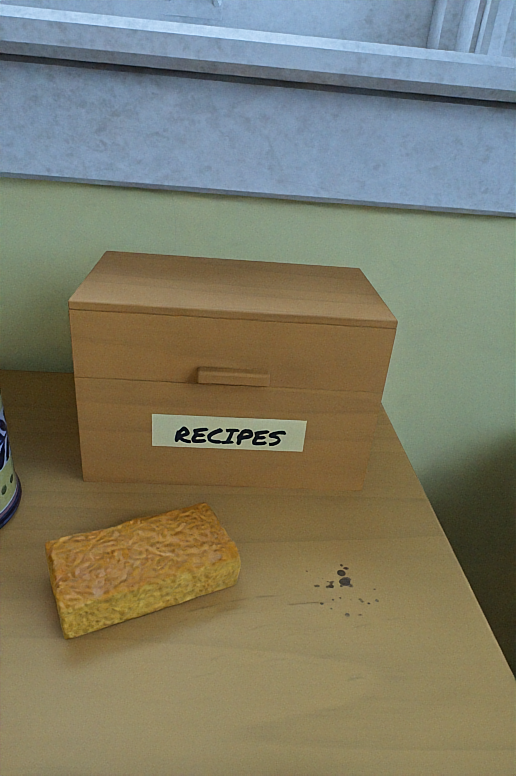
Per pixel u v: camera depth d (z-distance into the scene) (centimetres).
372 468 37.5
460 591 28.5
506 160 39.3
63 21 31.6
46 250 42.2
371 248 43.4
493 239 43.5
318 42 33.1
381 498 34.7
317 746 21.1
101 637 24.5
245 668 23.7
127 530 27.4
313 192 39.7
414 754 21.2
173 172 38.6
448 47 39.7
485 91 34.7
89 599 23.7
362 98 37.0
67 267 42.9
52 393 42.7
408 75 33.8
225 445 32.9
